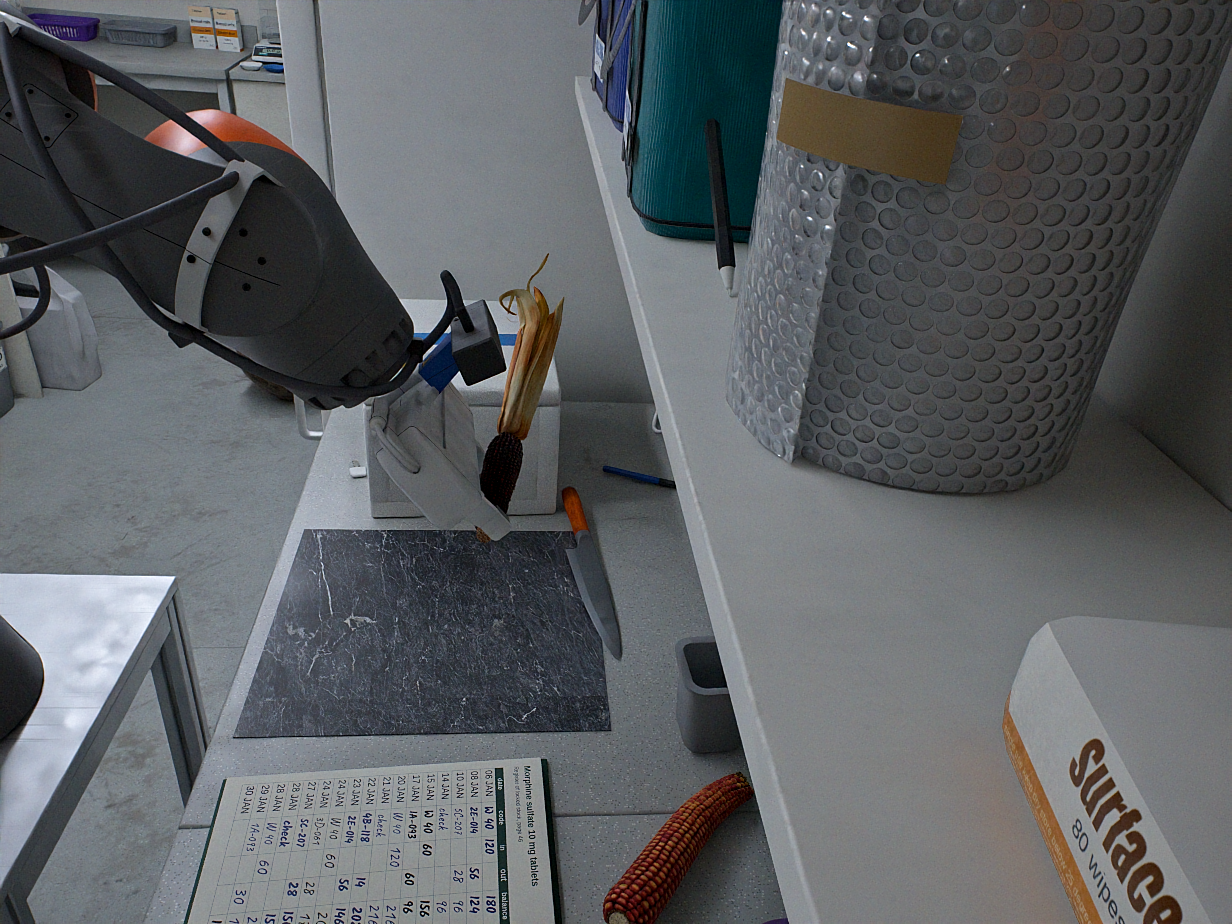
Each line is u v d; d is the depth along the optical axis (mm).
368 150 1400
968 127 354
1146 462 469
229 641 2359
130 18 4226
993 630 349
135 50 4029
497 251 1496
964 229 385
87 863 1825
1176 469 465
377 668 1031
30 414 3221
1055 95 344
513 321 1379
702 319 586
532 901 794
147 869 1822
